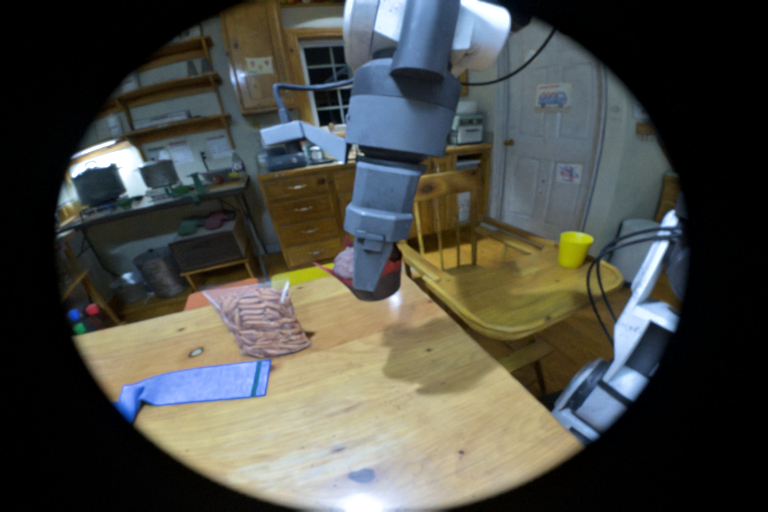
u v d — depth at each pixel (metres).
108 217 1.417
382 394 0.381
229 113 1.943
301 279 0.901
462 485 0.250
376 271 0.234
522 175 2.077
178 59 1.618
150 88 1.536
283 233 1.904
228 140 2.032
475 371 0.400
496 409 0.336
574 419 0.443
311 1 1.716
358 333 0.506
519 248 0.789
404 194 0.213
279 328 0.451
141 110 1.708
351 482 0.268
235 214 2.106
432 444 0.304
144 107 1.707
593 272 0.598
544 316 0.477
